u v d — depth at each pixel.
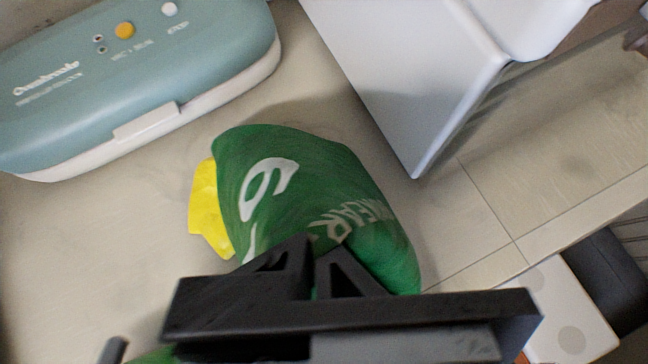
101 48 0.380
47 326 0.399
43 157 0.375
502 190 0.402
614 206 0.387
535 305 0.075
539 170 0.405
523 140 0.417
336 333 0.077
